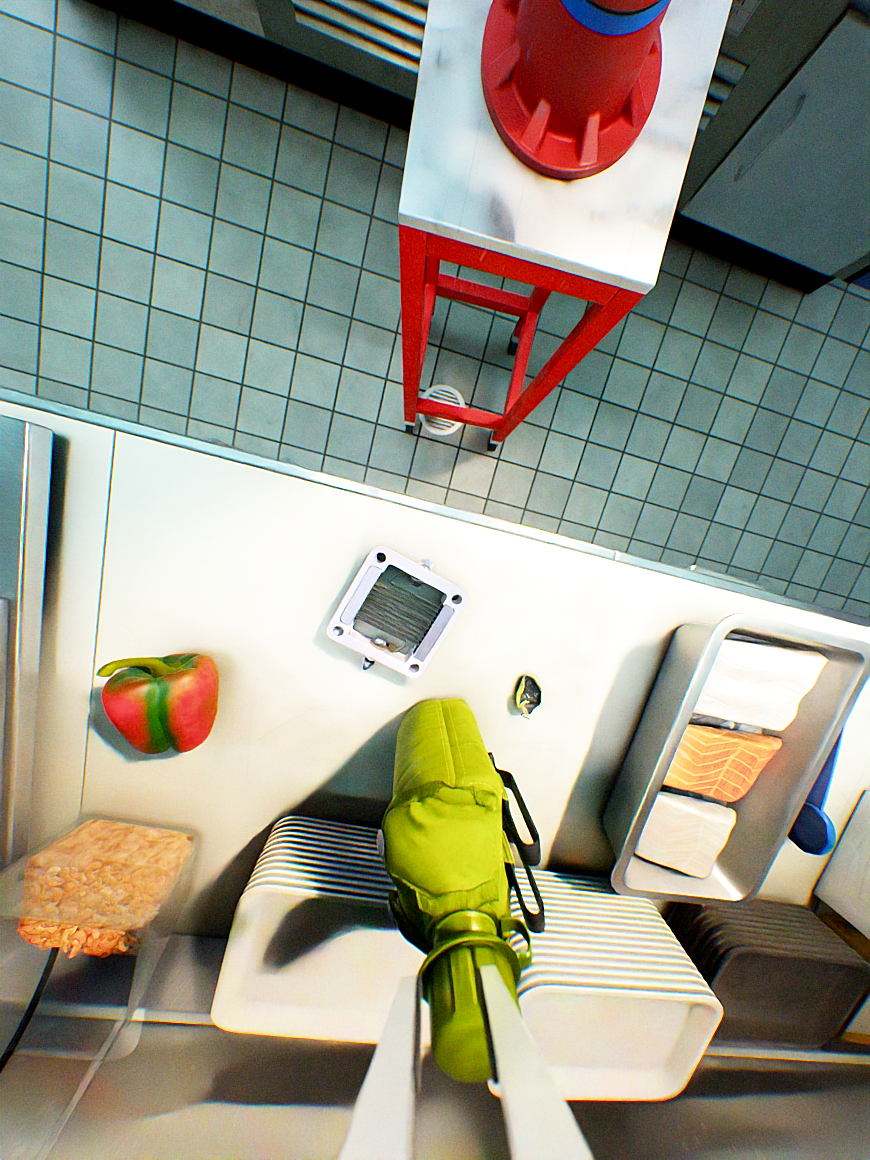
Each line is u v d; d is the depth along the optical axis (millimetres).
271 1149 268
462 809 186
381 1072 90
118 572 288
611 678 347
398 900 214
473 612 321
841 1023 379
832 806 407
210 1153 260
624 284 409
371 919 295
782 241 939
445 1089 319
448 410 921
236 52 877
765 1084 378
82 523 278
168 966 340
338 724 333
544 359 1104
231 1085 292
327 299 1022
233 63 898
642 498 1224
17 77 870
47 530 277
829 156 753
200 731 272
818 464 1252
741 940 350
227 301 1003
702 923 373
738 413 1190
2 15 845
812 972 375
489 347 1084
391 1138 76
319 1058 319
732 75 681
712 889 338
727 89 704
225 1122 274
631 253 395
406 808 199
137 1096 276
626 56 305
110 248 956
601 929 328
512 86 346
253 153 939
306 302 1019
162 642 303
